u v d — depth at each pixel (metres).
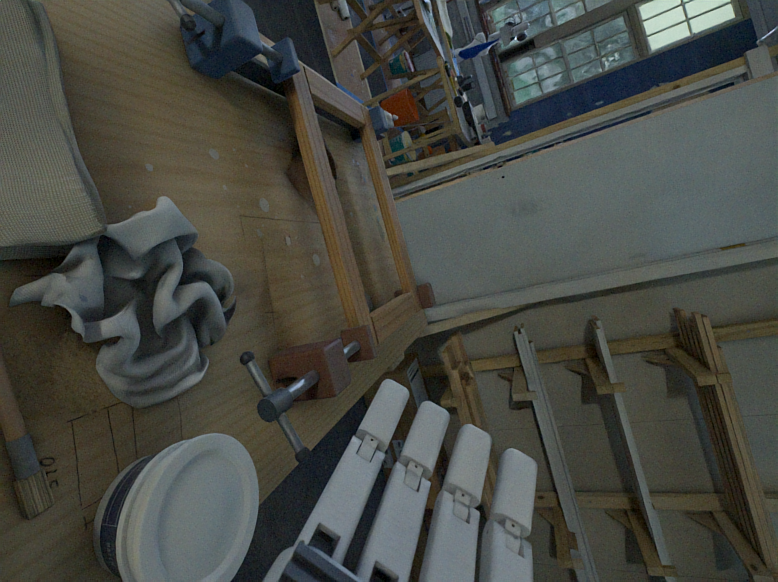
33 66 0.275
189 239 0.341
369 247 0.803
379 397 0.169
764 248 1.580
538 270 1.905
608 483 2.028
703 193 1.532
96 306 0.270
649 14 4.938
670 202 1.580
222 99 0.489
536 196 1.683
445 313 2.151
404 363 2.179
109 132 0.337
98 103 0.335
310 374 0.404
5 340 0.239
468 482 0.149
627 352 1.903
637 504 1.948
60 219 0.254
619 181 1.572
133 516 0.233
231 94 0.509
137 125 0.365
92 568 0.250
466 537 0.131
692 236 1.644
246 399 0.401
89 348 0.280
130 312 0.288
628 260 1.772
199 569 0.246
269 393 0.349
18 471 0.223
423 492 0.141
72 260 0.264
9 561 0.217
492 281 2.002
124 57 0.371
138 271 0.304
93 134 0.324
